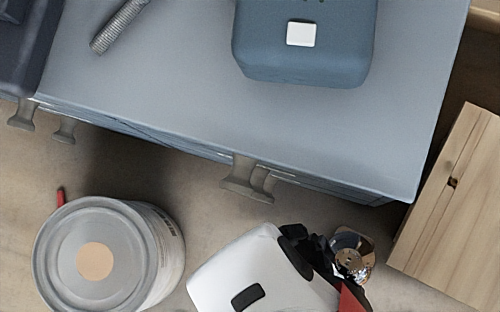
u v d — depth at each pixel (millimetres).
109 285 587
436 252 518
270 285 403
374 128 401
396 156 399
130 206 599
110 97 418
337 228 639
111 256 588
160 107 415
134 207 608
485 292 512
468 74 685
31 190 720
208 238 698
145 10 420
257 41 352
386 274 678
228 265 413
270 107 408
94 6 423
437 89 399
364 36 349
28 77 400
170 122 413
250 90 410
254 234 411
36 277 594
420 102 399
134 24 420
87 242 592
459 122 523
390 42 404
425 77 400
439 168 522
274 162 406
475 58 685
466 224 517
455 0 402
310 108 406
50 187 719
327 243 592
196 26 416
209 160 704
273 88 409
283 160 405
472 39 687
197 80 414
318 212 689
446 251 517
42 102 548
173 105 414
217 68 413
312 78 376
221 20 415
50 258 595
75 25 424
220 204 700
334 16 349
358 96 403
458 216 518
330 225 687
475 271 514
